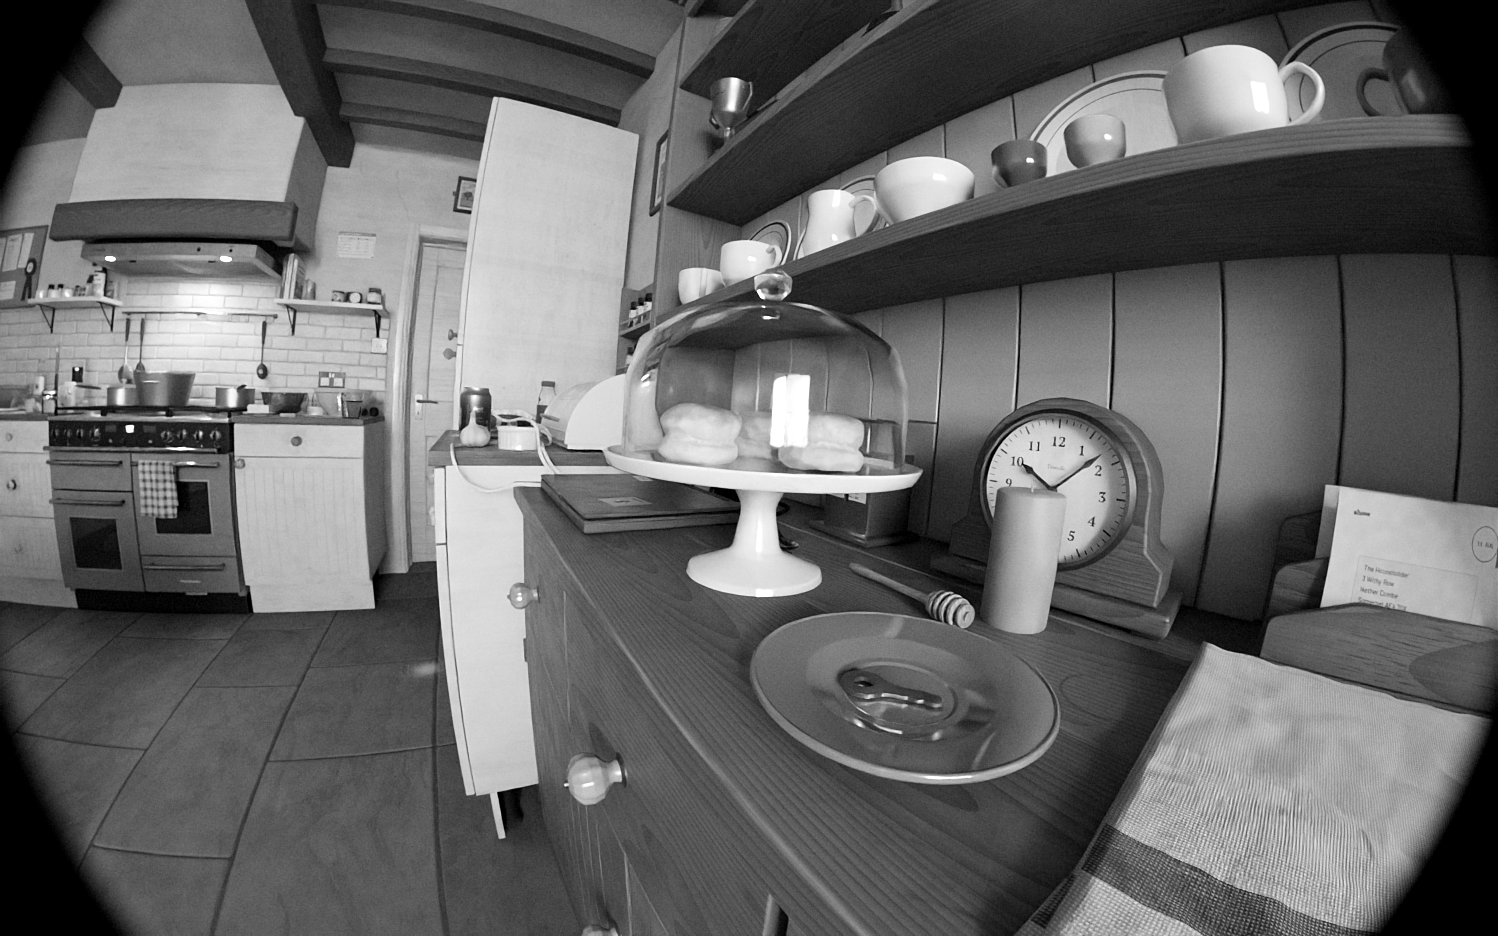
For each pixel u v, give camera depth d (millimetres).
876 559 470
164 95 977
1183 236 275
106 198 923
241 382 1781
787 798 149
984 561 389
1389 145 96
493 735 835
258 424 1492
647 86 1642
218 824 578
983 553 390
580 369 1604
